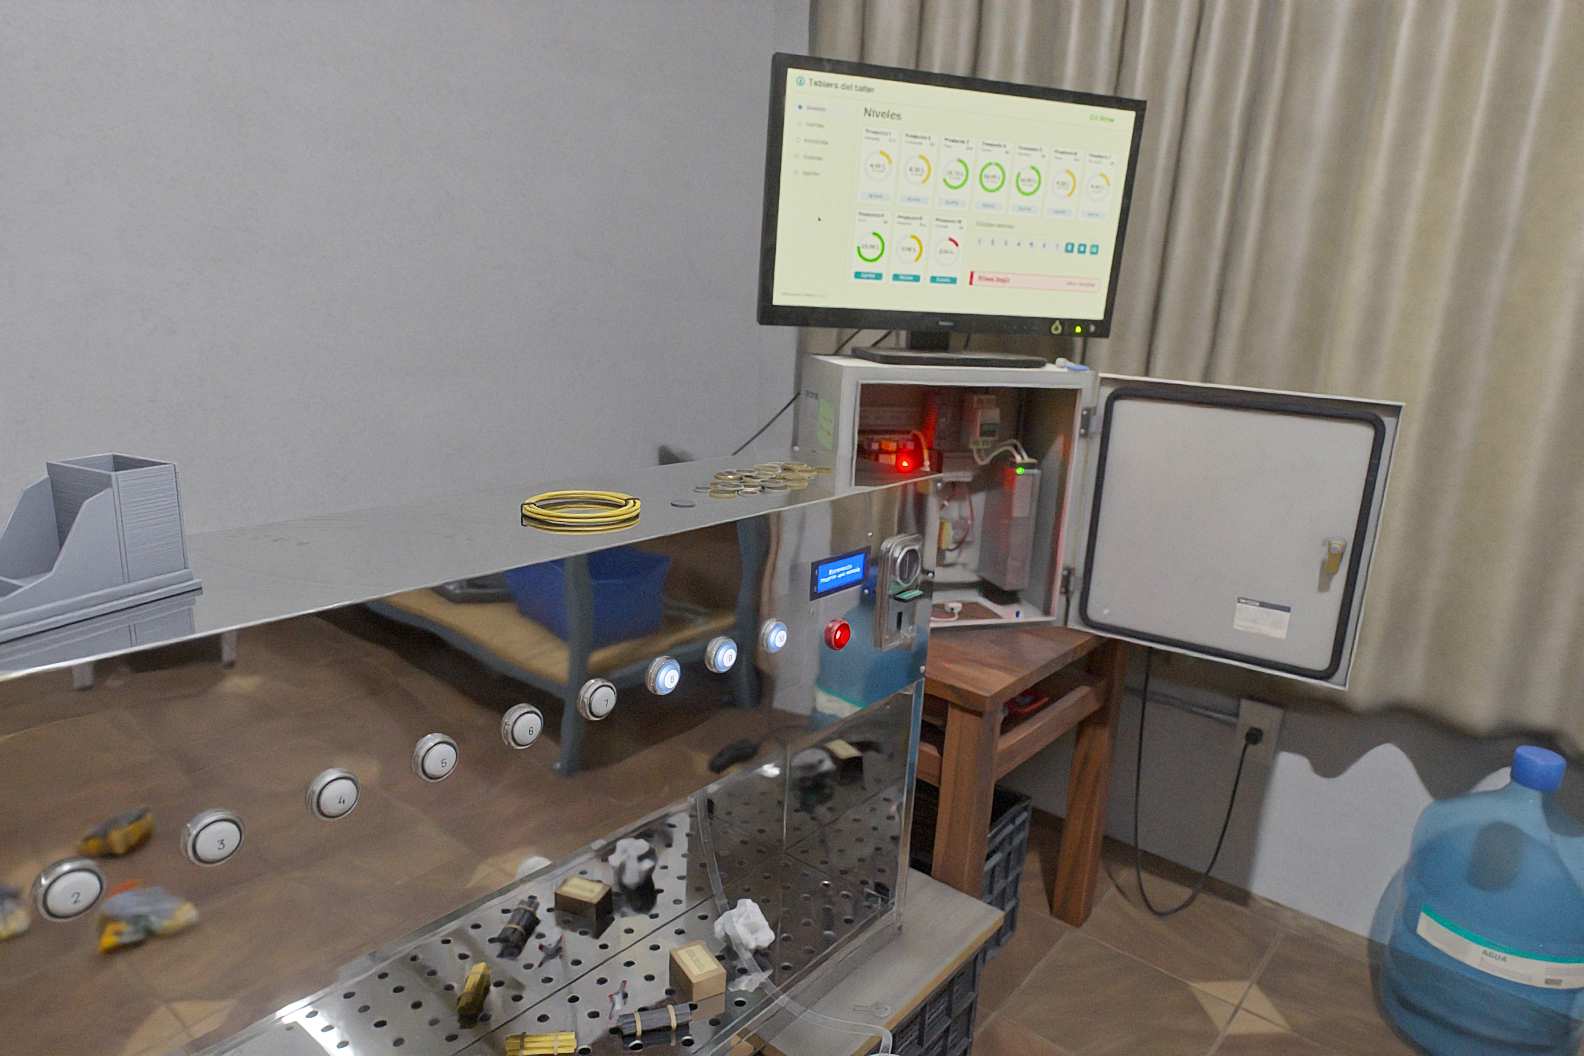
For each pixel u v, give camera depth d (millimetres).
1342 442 1329
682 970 1088
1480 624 1530
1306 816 1858
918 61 2034
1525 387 1453
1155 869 2008
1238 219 1657
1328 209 1625
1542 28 1417
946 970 1226
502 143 1862
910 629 1135
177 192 1469
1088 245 1539
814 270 1416
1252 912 1884
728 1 2220
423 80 1722
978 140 1432
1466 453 1556
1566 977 1405
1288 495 1376
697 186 2257
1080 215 1519
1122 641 1677
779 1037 1094
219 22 1467
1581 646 1491
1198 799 1985
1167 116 1750
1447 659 1592
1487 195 1467
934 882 1396
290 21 1541
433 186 1774
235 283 1555
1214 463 1420
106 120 1385
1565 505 1477
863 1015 1134
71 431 1425
